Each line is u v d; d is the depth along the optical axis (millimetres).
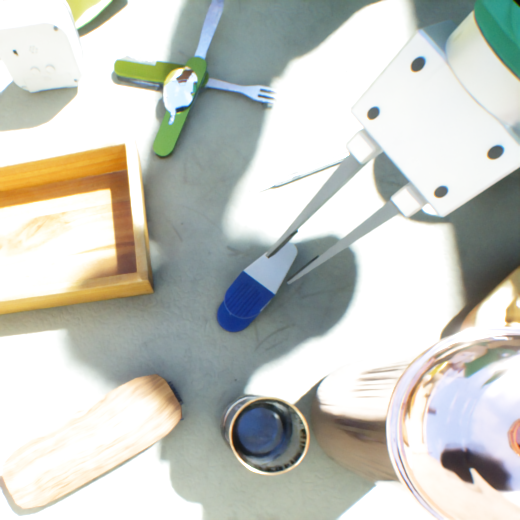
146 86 428
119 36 437
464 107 177
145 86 428
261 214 400
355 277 382
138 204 364
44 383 418
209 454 389
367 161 239
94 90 437
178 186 414
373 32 398
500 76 156
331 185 253
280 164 401
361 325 378
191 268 406
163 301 407
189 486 389
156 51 430
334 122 397
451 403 187
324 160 395
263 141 405
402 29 394
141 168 422
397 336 373
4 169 392
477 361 189
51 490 366
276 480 378
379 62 395
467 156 186
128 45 435
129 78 428
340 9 405
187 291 405
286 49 410
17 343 426
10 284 421
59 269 414
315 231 391
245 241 400
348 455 290
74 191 419
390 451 209
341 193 390
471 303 366
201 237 407
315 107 401
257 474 381
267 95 403
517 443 177
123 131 428
